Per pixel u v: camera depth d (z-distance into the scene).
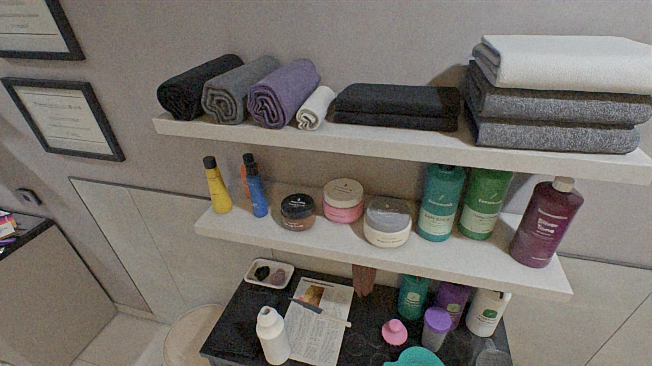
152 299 1.741
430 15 0.642
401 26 0.667
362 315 1.045
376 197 0.929
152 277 1.592
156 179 1.163
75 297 1.676
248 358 0.937
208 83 0.586
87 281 1.731
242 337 0.970
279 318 0.867
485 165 0.531
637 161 0.475
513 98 0.476
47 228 1.491
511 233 0.789
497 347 0.945
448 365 0.906
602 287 0.902
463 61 0.674
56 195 1.406
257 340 0.952
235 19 0.750
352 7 0.671
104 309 1.857
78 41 0.904
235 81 0.609
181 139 1.016
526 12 0.598
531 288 0.660
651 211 0.752
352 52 0.723
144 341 1.800
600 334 1.009
